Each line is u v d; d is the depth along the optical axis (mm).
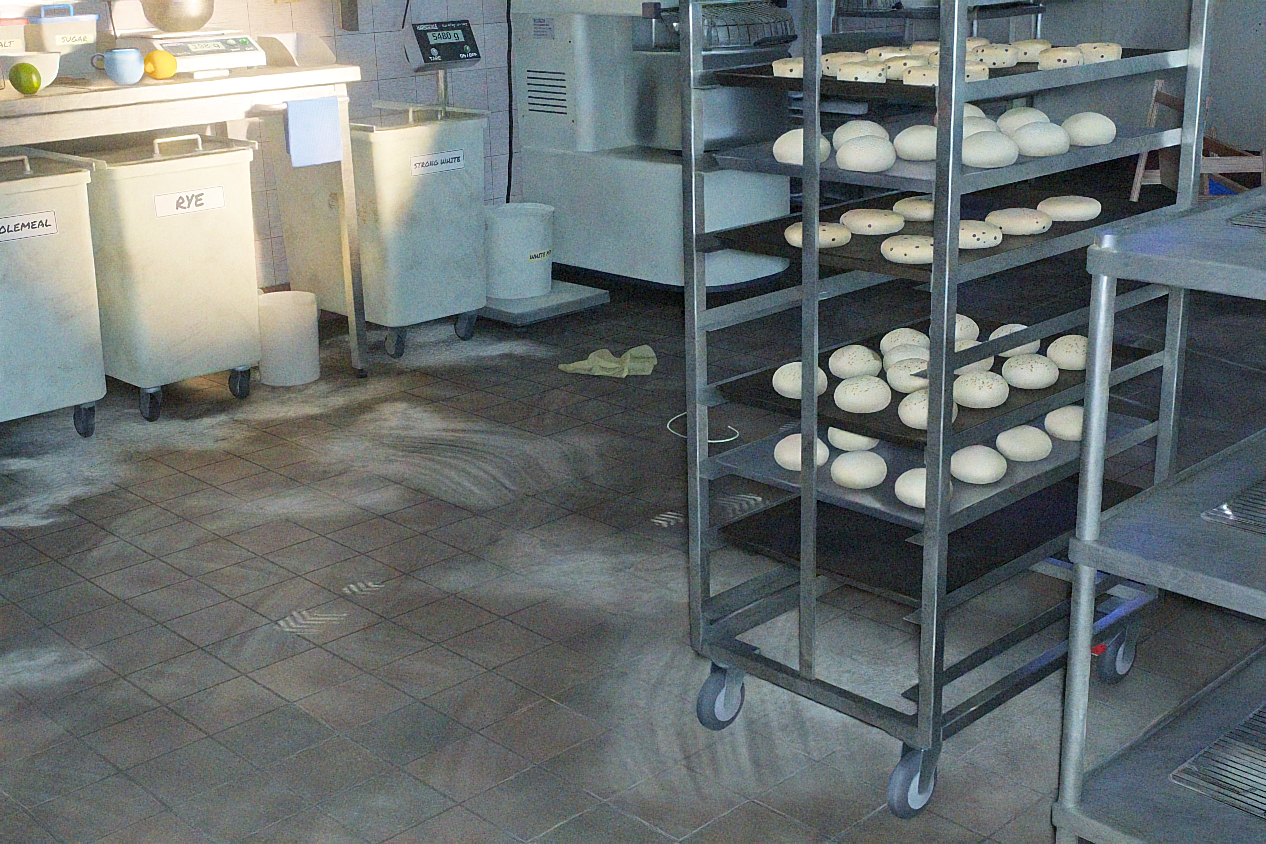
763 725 2481
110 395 4383
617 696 2588
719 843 2167
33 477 3730
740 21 5296
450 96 5330
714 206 4953
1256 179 7185
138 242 3911
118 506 3523
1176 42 7308
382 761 2407
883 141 2115
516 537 3276
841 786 2300
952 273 1936
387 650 2778
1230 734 1886
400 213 4475
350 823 2242
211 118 3982
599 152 5241
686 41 2154
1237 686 2038
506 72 5477
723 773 2344
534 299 5039
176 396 4355
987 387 2214
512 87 5509
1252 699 2003
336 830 2225
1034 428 2363
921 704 2127
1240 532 1679
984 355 2071
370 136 4374
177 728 2526
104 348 4117
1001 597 2920
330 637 2836
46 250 3756
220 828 2239
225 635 2857
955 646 2730
